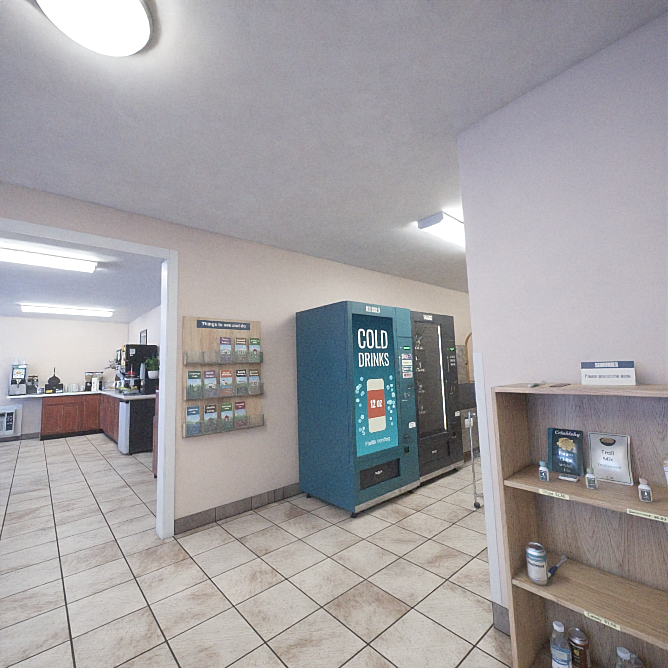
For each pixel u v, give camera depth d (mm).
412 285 5070
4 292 5001
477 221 1765
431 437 3620
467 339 5740
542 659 1328
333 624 1663
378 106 1661
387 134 1864
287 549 2368
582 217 1421
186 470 2739
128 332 8364
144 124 1728
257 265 3364
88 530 2761
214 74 1451
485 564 2114
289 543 2450
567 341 1442
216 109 1645
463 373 4648
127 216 2646
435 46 1357
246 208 2661
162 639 1605
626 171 1320
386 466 3087
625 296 1306
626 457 1237
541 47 1377
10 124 1697
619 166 1337
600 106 1392
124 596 1925
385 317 3276
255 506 3085
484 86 1562
